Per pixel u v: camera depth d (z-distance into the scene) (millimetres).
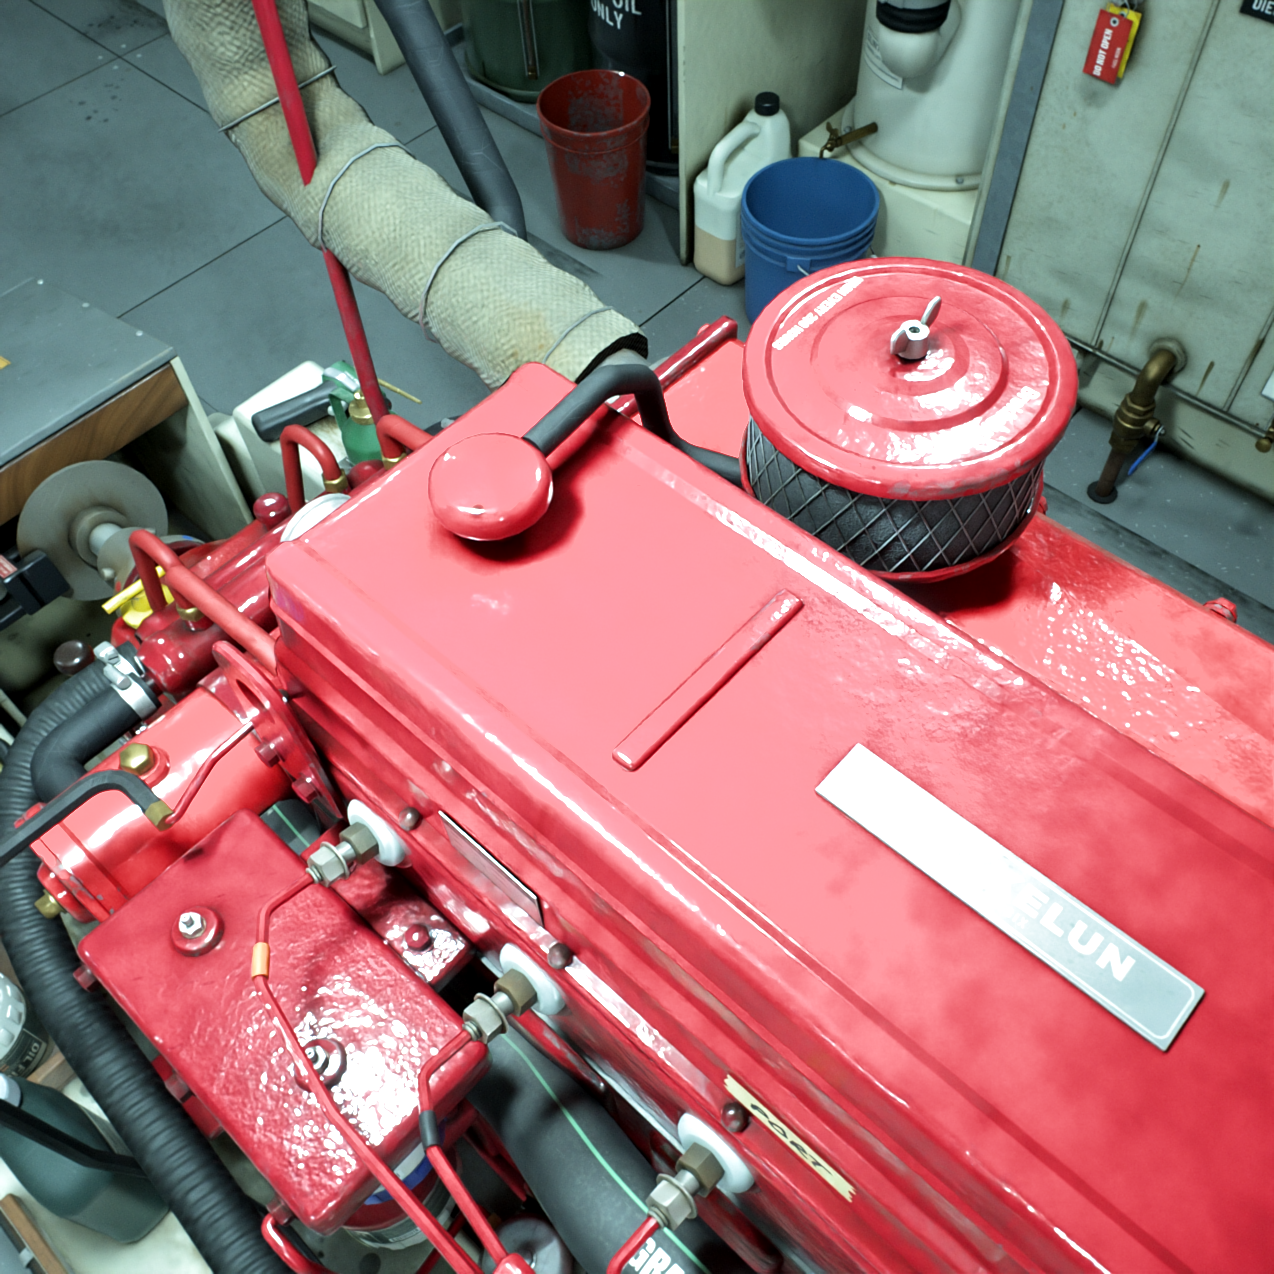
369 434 1455
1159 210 1638
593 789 509
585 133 2143
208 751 779
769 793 509
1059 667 649
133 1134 810
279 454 1577
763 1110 506
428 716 545
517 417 640
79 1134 937
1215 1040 445
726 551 584
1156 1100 434
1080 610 670
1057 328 629
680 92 2042
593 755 522
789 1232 572
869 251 2242
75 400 1497
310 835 818
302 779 671
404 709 561
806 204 2190
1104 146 1635
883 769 511
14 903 863
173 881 704
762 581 572
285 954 677
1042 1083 439
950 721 525
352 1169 611
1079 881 482
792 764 516
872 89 2060
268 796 800
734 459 698
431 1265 813
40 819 666
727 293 2281
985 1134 426
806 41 2218
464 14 2589
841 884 485
